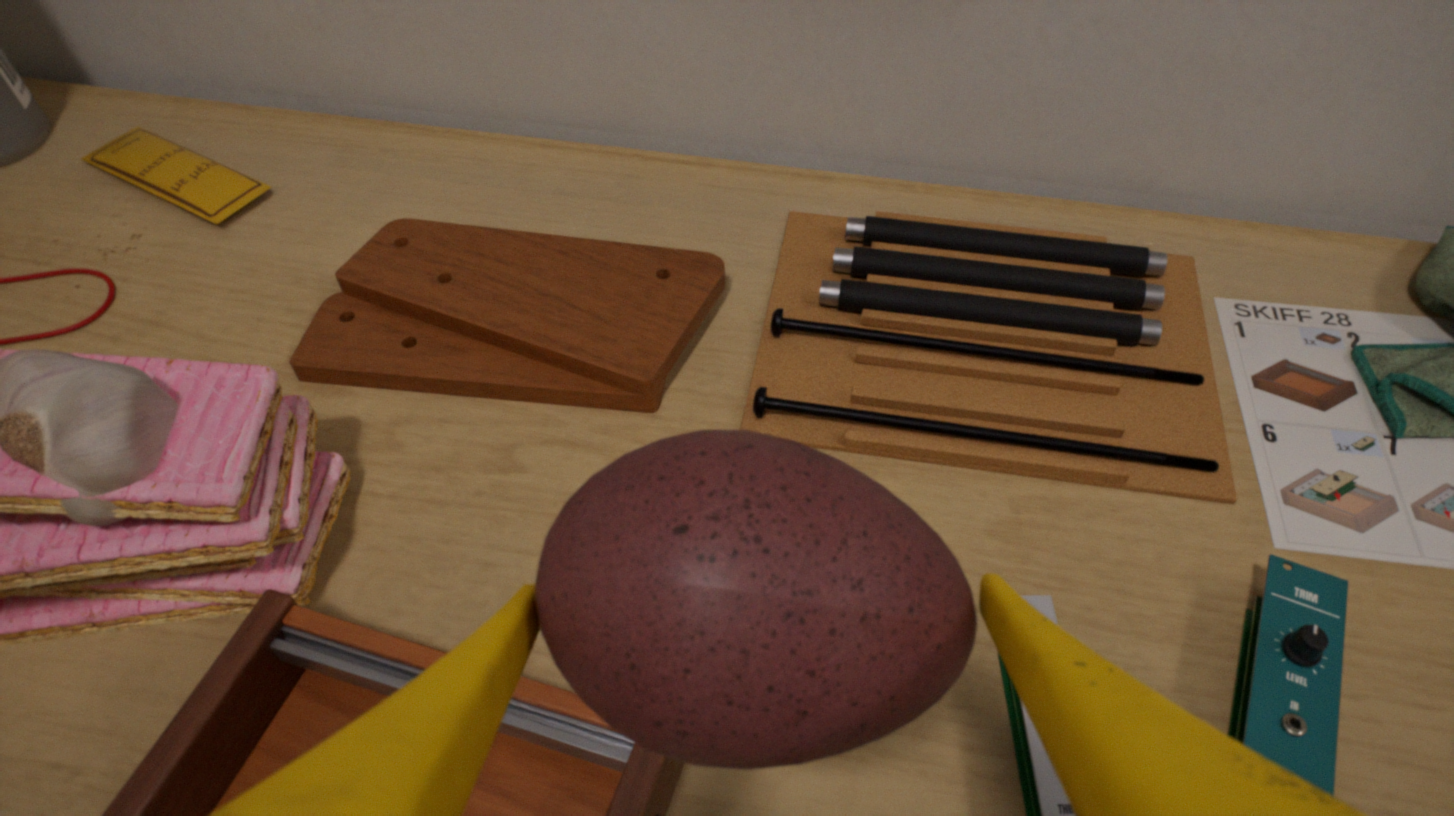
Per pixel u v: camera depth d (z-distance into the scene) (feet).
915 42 1.806
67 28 2.143
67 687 1.285
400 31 1.992
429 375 1.582
